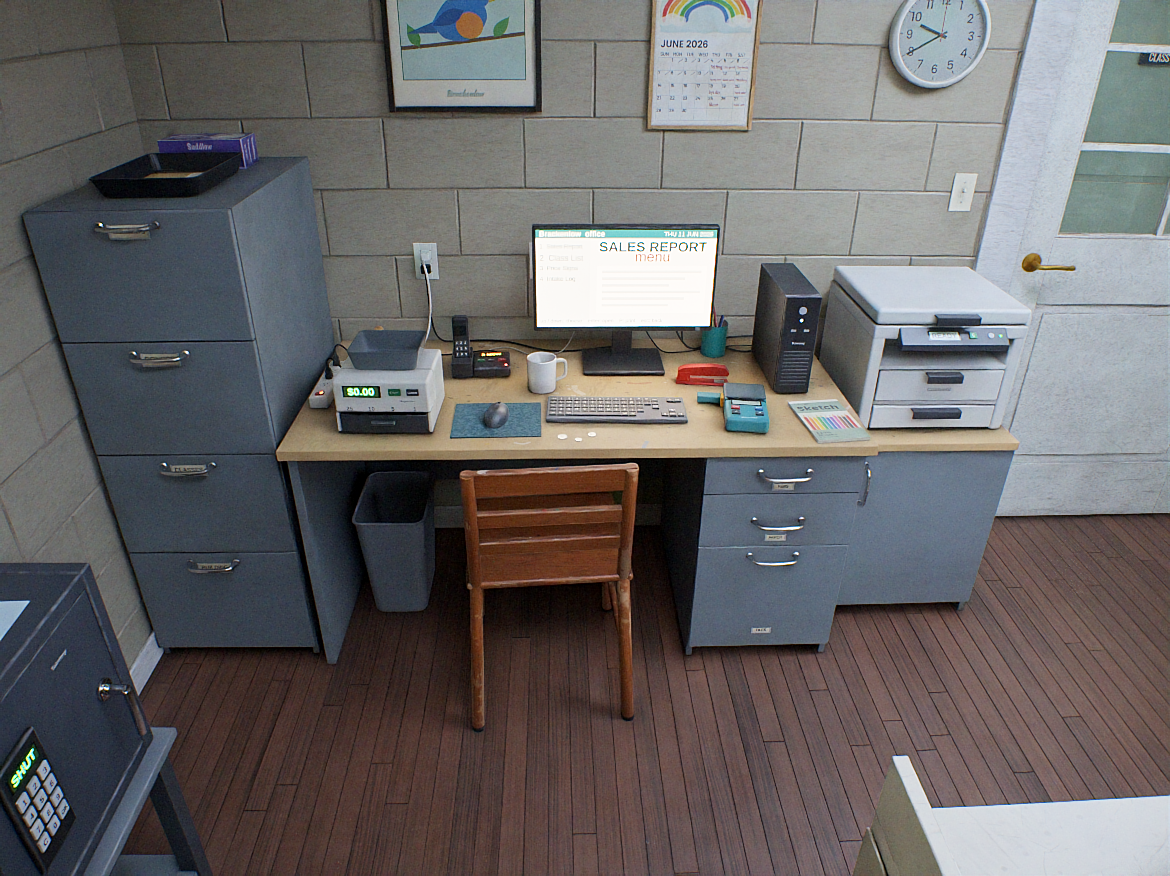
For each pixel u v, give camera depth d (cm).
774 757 208.4
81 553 199.6
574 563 207.4
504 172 238.0
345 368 204.7
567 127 232.5
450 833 188.6
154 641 233.3
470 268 251.7
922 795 79.7
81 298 183.4
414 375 200.9
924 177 242.3
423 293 255.1
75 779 125.0
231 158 202.4
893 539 241.5
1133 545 289.5
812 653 241.7
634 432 207.2
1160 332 269.9
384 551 242.9
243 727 215.1
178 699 223.2
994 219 247.0
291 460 198.6
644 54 223.7
